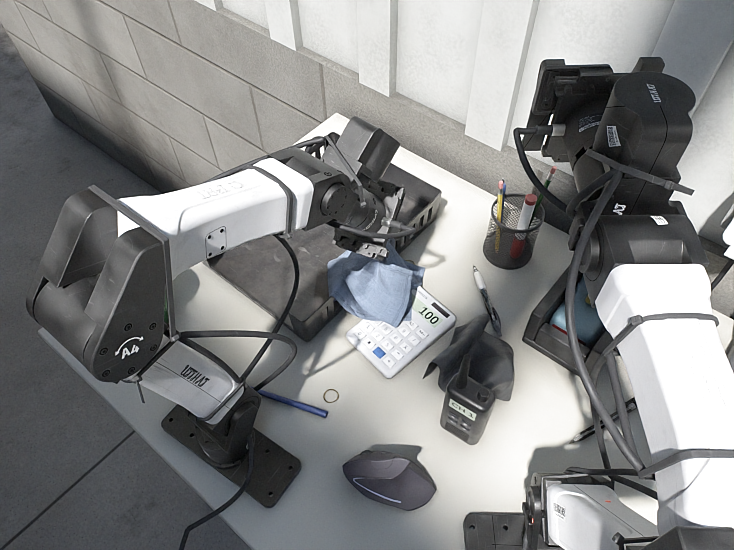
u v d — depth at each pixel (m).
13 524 1.628
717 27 0.680
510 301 0.922
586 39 0.812
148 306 0.448
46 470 1.715
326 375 0.851
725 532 0.309
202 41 1.437
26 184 2.442
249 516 0.736
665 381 0.369
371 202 0.702
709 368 0.369
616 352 0.448
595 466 0.764
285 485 0.747
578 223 0.462
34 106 2.757
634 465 0.384
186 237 0.469
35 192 2.412
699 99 0.742
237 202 0.507
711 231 0.873
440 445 0.784
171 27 1.494
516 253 0.956
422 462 0.771
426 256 0.981
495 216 0.962
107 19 1.707
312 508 0.740
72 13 1.843
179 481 1.684
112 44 1.793
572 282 0.420
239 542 1.581
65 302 0.449
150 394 0.840
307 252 0.988
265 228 0.552
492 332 0.889
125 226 0.457
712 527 0.312
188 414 0.729
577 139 0.524
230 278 0.958
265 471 0.759
